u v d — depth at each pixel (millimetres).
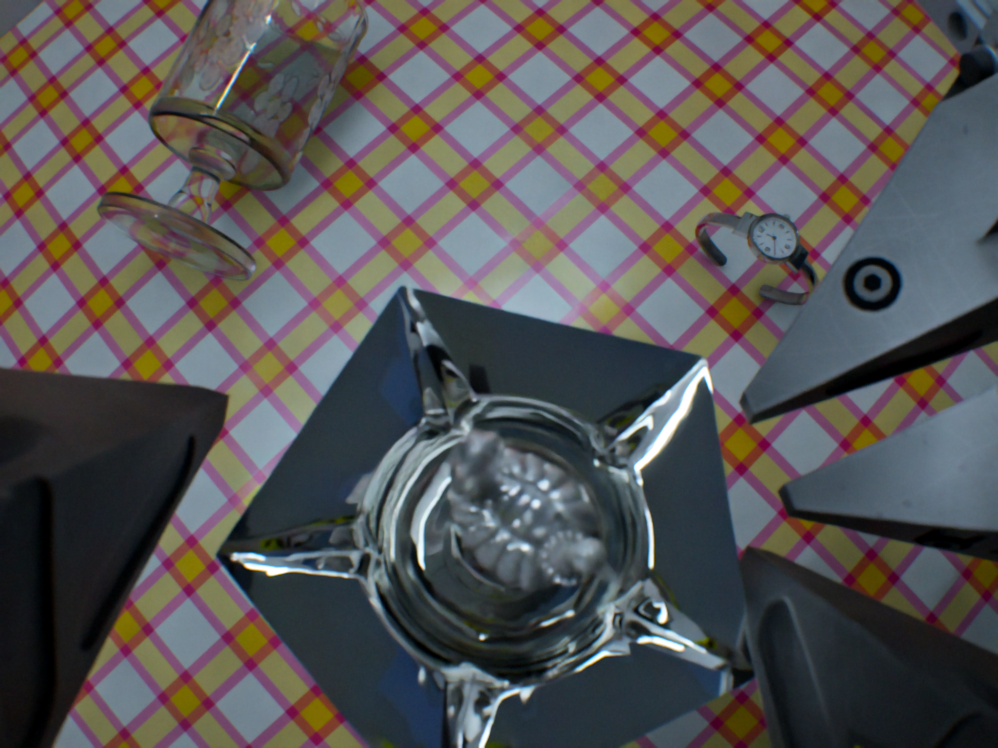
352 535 102
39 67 433
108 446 58
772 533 368
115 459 59
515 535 78
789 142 415
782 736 82
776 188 408
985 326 108
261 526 98
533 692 95
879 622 80
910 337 101
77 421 61
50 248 404
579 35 431
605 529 114
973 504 92
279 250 402
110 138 420
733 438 378
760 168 411
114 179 413
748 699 350
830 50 429
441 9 436
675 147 414
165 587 363
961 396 382
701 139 415
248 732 347
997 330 113
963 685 62
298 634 94
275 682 353
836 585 94
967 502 92
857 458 101
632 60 427
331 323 393
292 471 101
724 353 388
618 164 412
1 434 53
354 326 392
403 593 108
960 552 104
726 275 397
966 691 61
